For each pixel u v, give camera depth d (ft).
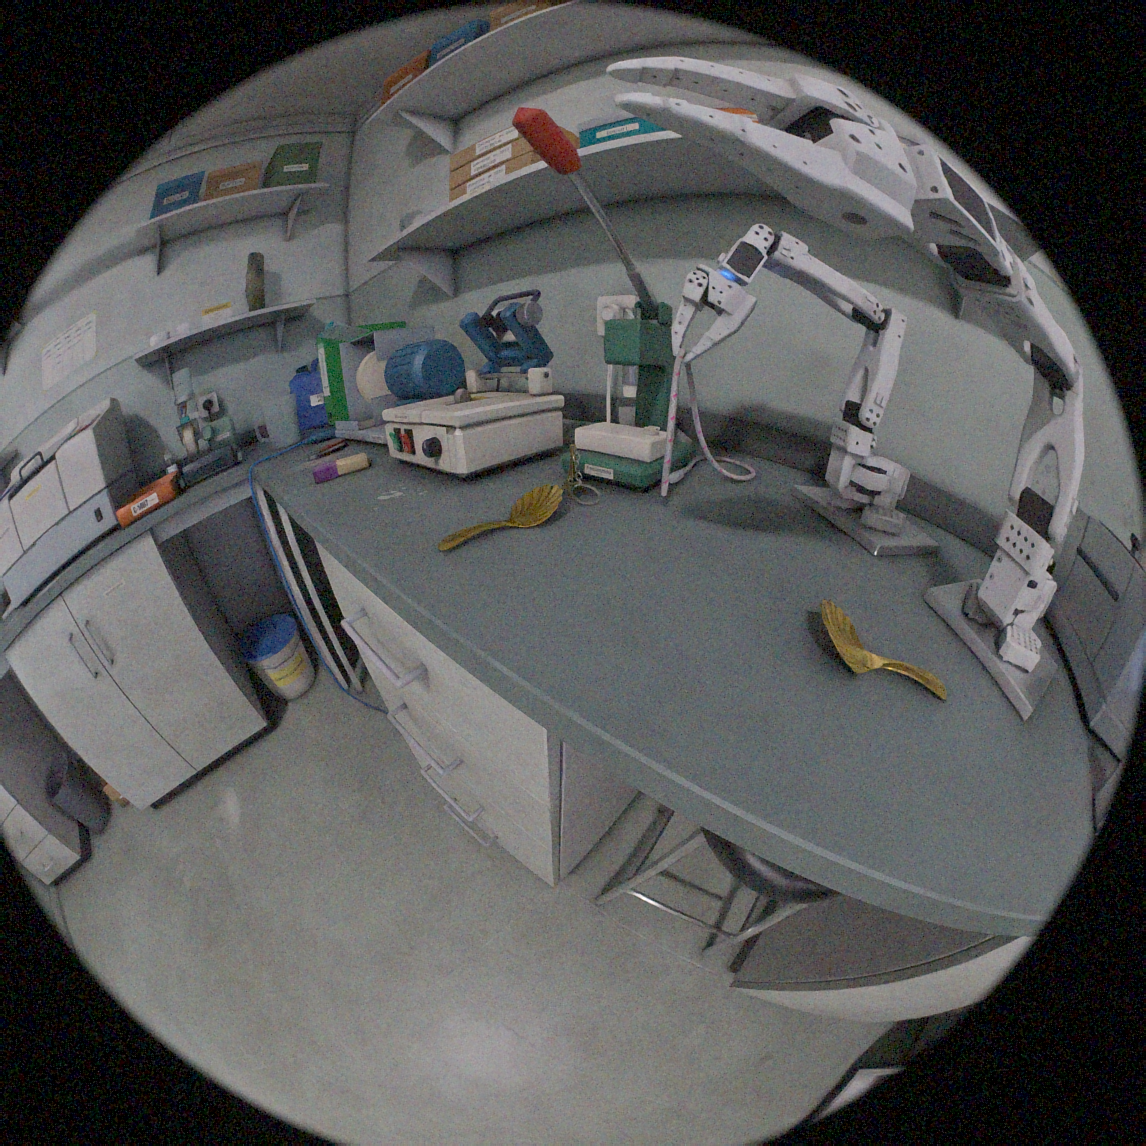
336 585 1.661
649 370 1.324
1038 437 0.222
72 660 1.237
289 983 1.229
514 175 1.089
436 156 1.685
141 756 1.945
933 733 0.398
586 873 2.506
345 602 1.676
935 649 0.563
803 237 0.958
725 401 1.822
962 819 0.244
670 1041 1.097
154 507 1.802
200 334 2.142
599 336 2.098
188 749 2.466
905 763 0.374
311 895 2.067
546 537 0.994
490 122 1.228
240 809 2.599
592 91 0.735
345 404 2.990
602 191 1.263
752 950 1.537
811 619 0.688
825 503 1.157
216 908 1.565
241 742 3.216
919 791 0.324
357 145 1.849
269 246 2.333
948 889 0.165
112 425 1.555
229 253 1.965
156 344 1.678
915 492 1.240
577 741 0.563
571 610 0.739
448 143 1.471
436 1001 1.466
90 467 1.204
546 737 0.820
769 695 0.538
